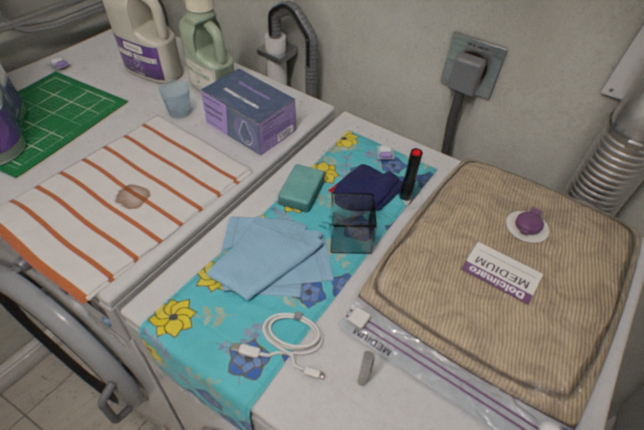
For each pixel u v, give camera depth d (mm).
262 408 666
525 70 959
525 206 866
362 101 1245
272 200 926
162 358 760
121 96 1123
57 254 818
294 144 1049
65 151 991
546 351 682
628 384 1348
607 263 790
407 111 1183
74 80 1148
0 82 957
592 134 964
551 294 745
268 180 963
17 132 957
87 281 785
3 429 1576
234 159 993
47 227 856
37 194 906
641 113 801
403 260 777
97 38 1282
